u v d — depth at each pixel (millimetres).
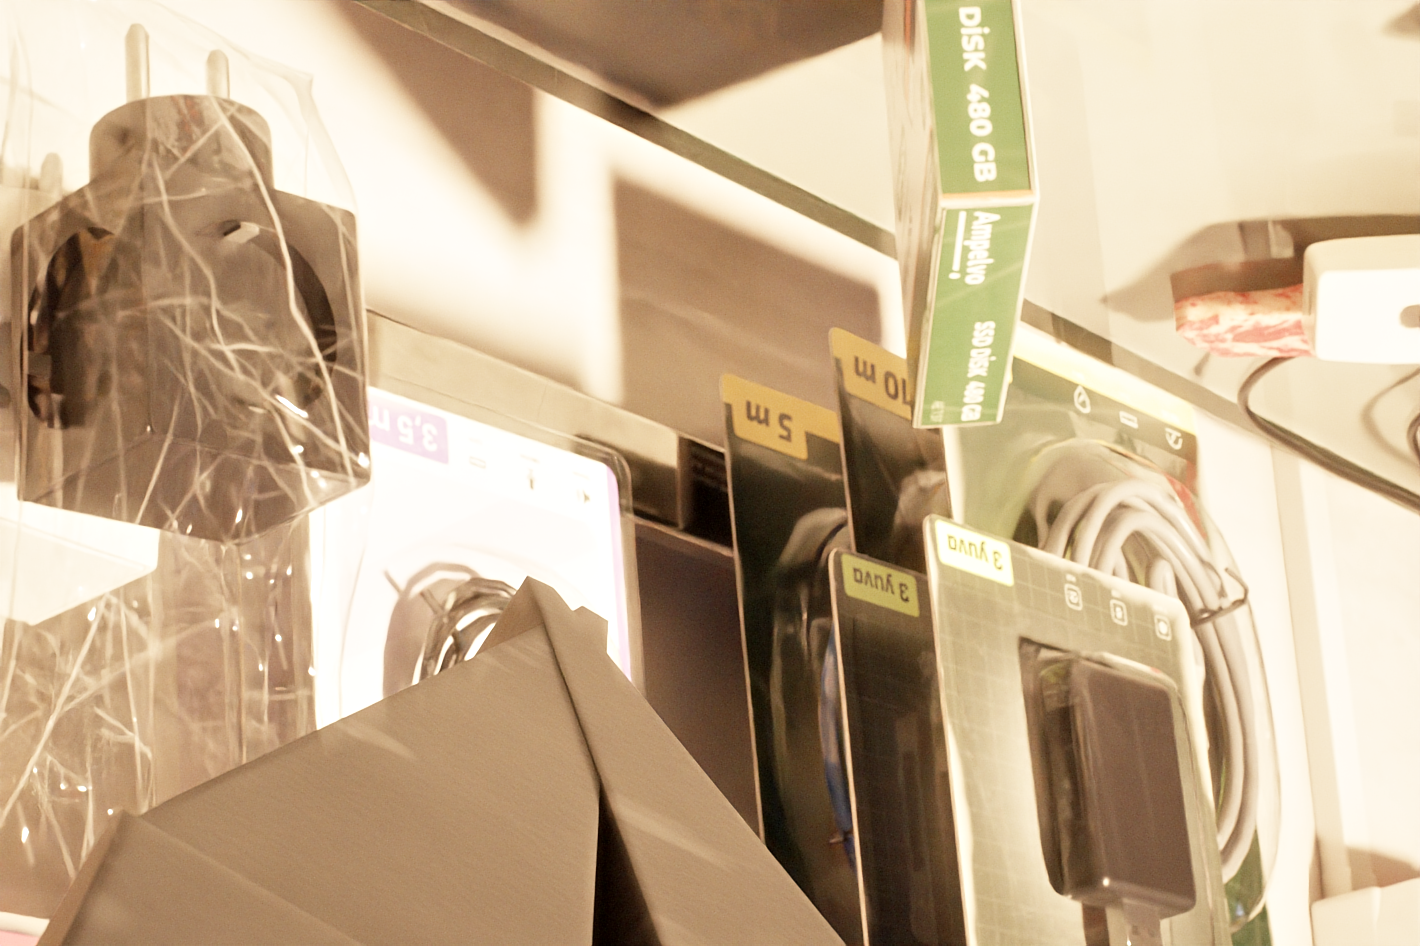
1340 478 1183
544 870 131
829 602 868
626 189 909
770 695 838
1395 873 1132
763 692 836
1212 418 1123
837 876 833
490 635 166
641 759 149
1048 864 682
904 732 703
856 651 701
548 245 876
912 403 772
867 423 843
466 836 130
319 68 826
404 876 123
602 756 147
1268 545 1128
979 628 692
